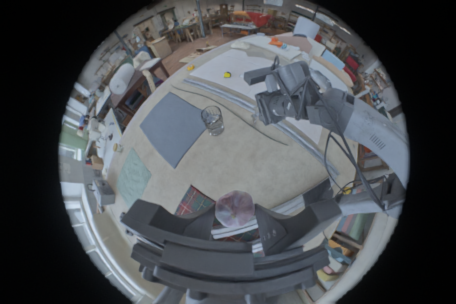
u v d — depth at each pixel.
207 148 0.440
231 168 0.423
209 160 0.430
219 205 0.120
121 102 0.819
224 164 0.427
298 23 0.764
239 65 0.557
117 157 0.438
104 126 0.599
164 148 0.441
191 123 0.463
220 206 0.119
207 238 0.092
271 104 0.229
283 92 0.161
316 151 0.415
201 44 2.115
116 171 0.419
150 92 1.311
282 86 0.139
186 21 1.435
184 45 2.208
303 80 0.106
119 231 0.327
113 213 0.356
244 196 0.127
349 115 0.075
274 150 0.437
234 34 2.348
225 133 0.452
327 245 0.290
